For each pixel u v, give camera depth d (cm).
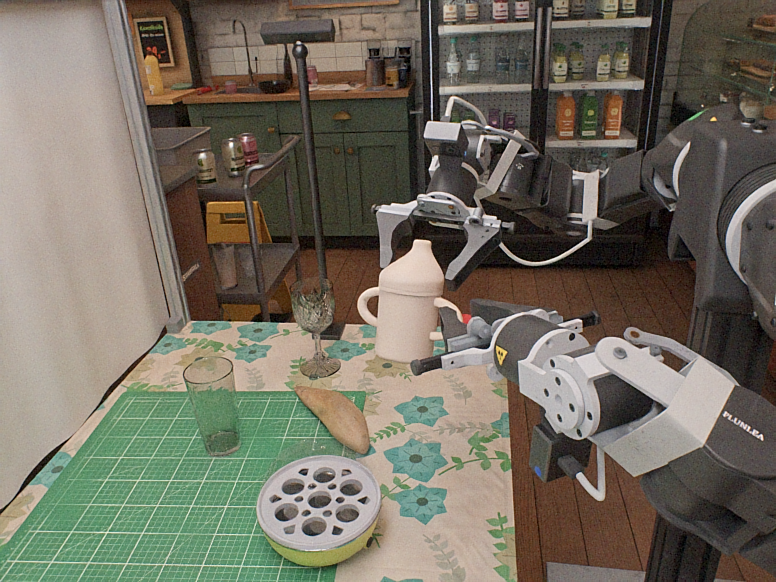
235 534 82.8
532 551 166.0
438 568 76.7
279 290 288.7
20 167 92.2
